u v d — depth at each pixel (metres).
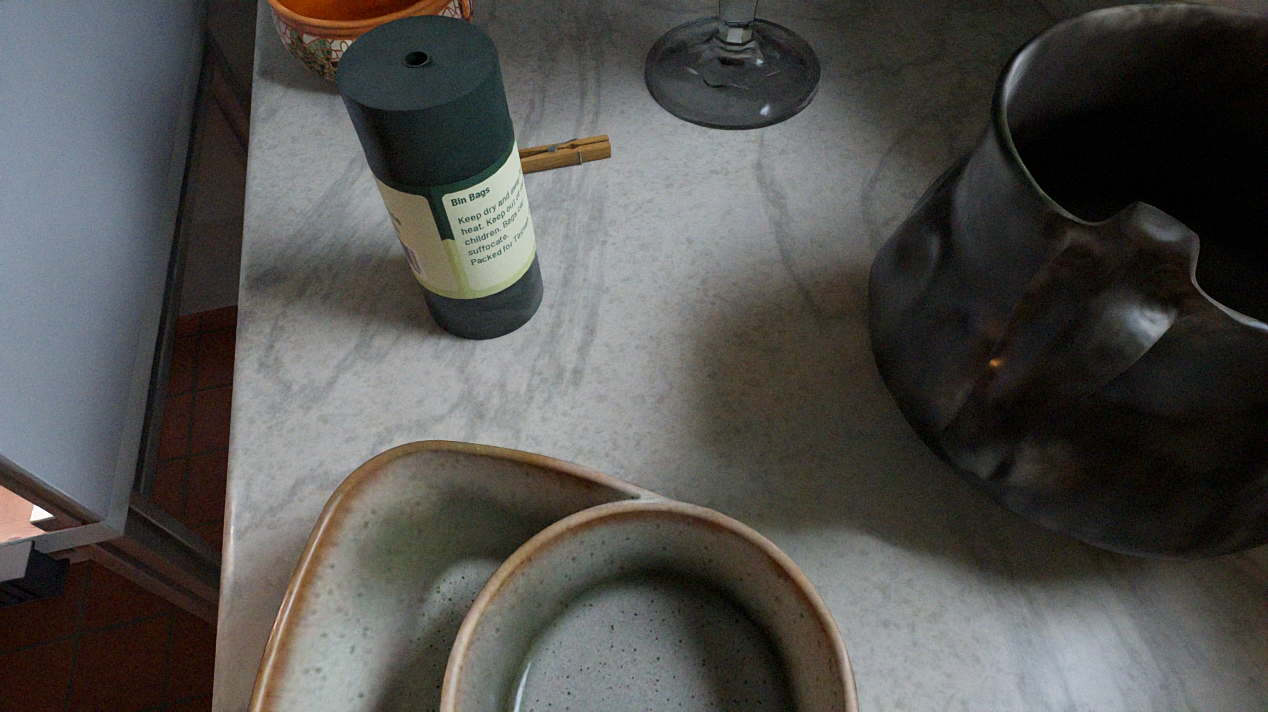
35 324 0.530
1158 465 0.259
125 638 1.221
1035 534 0.341
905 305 0.318
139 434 0.641
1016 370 0.227
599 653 0.308
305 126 0.515
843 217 0.455
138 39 0.774
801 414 0.379
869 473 0.360
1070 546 0.338
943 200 0.316
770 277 0.430
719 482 0.359
